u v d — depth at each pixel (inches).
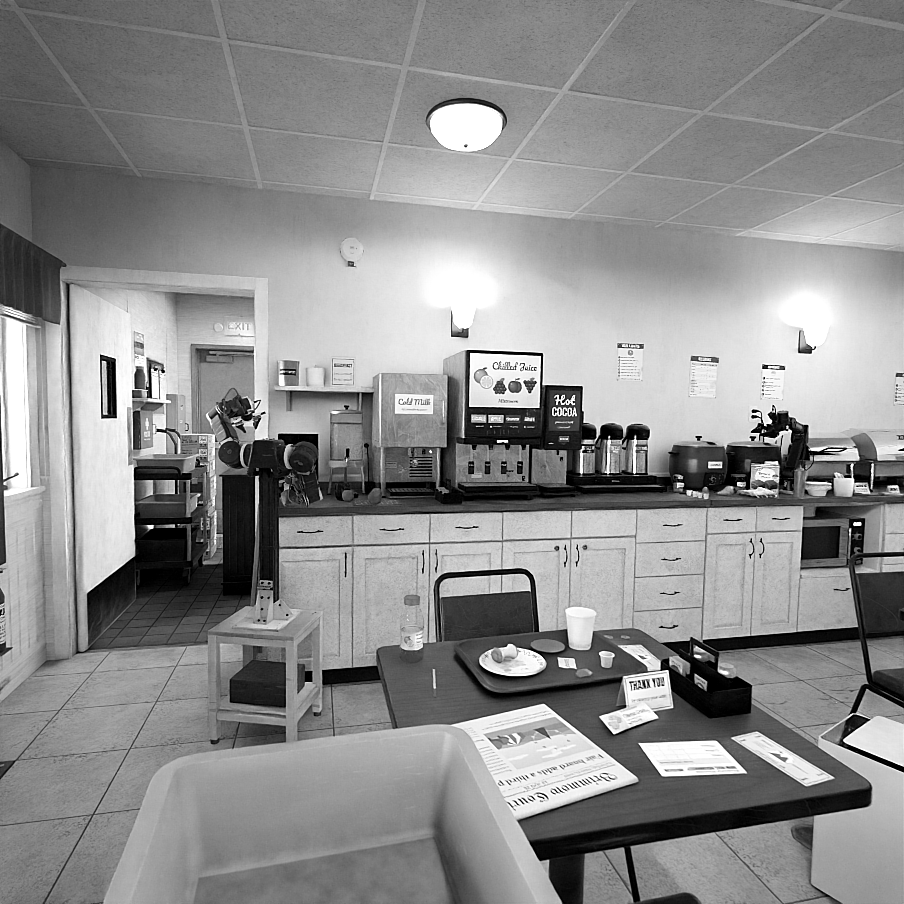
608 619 126.01
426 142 106.20
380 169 117.78
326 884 27.38
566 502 121.27
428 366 140.15
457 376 124.81
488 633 73.85
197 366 249.44
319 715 103.96
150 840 23.21
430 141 105.79
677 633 130.06
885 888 61.29
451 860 28.89
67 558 125.32
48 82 88.73
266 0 70.43
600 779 38.22
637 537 126.24
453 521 116.79
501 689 49.65
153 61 83.01
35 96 92.73
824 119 95.98
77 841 72.85
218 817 28.52
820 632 142.45
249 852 28.79
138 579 177.29
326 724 101.25
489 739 42.77
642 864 70.44
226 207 127.86
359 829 30.19
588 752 41.30
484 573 75.17
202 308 246.07
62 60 83.12
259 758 29.16
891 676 81.68
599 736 43.99
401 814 30.78
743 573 133.17
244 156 113.14
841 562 143.67
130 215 123.78
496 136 98.58
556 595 123.10
